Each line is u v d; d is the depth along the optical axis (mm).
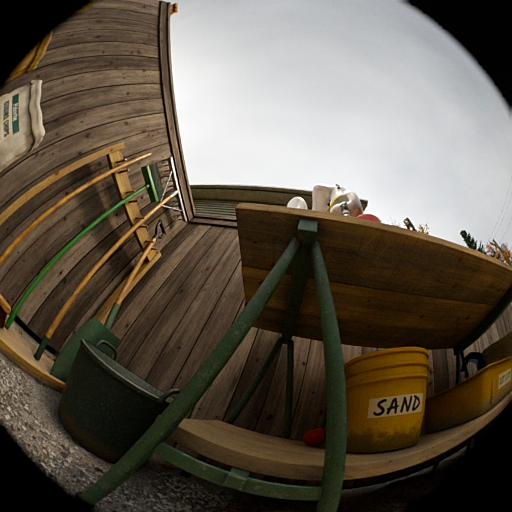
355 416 248
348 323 628
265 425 546
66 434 130
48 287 585
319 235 445
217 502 162
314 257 367
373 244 403
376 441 163
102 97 584
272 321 774
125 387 309
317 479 97
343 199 634
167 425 147
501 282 211
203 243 1529
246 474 111
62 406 199
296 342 845
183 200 1661
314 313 650
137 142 1000
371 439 174
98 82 491
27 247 445
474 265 276
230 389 685
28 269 457
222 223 1726
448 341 500
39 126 210
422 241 337
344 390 172
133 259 1225
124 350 808
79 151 621
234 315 995
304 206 655
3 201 252
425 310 456
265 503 187
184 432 166
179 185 1561
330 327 245
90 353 321
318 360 758
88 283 863
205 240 1560
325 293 293
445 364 512
